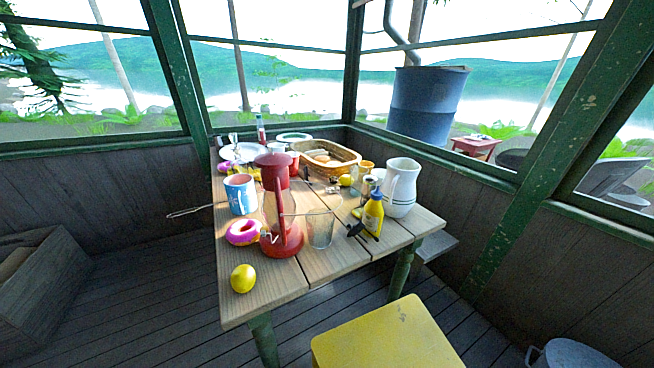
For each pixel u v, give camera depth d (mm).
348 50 1652
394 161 716
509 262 969
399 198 665
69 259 1180
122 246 1481
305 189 881
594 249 723
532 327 943
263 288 469
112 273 1307
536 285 895
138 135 1267
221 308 426
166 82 1218
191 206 1587
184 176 1466
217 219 682
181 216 1585
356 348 616
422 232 661
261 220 685
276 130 1622
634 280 661
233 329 1048
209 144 1450
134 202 1392
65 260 1150
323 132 1850
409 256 811
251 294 455
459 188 1107
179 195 1509
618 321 709
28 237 1129
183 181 1478
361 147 1813
